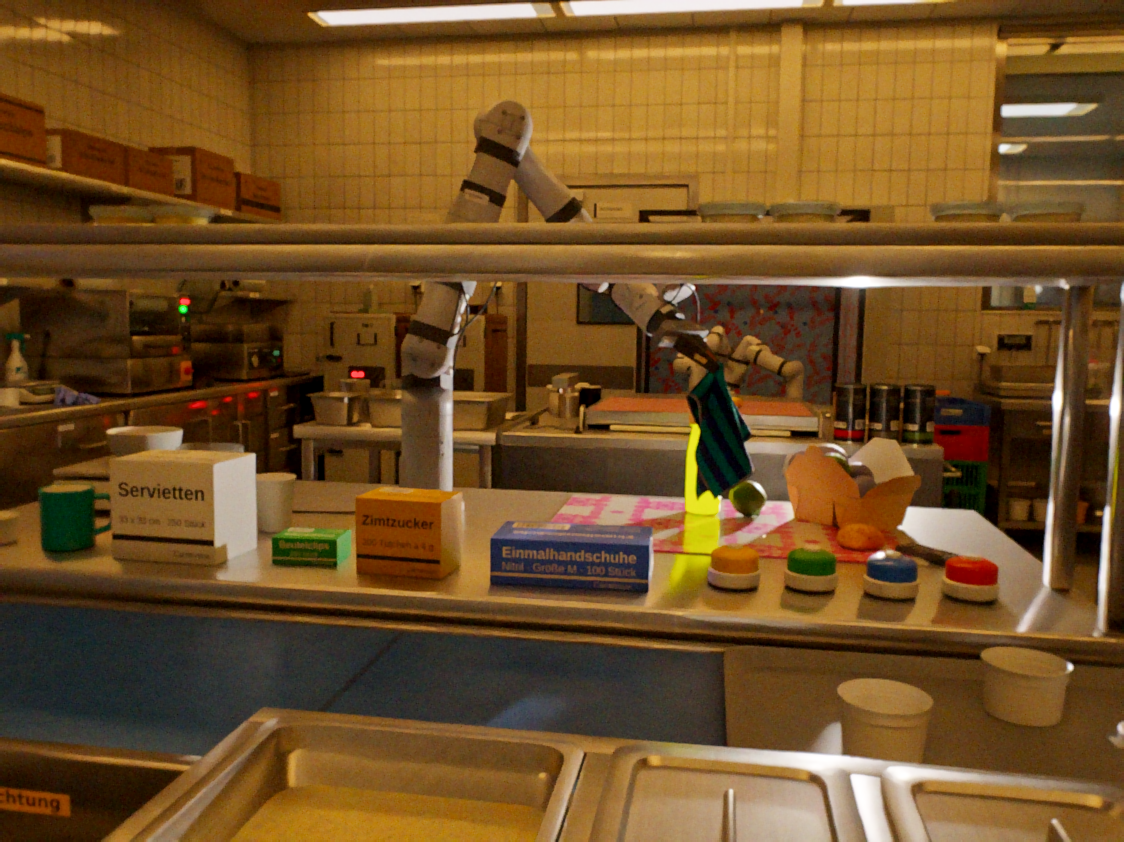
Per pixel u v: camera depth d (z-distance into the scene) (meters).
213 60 5.989
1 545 1.528
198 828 0.677
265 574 1.380
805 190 5.899
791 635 1.217
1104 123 7.179
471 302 6.328
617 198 6.106
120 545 1.448
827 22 5.778
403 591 1.305
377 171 6.347
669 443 3.022
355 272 1.276
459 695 1.053
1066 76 5.841
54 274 1.440
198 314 5.631
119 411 4.057
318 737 0.799
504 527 1.408
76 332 4.198
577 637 1.231
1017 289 8.620
